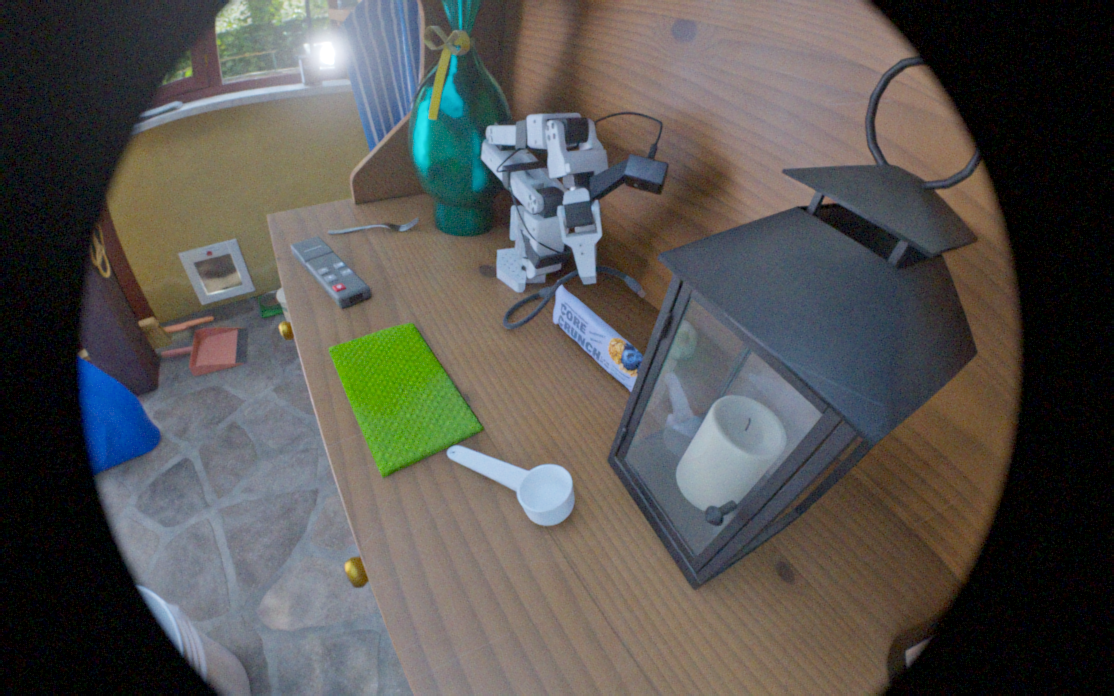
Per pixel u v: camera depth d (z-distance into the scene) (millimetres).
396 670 923
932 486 329
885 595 306
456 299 541
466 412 402
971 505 298
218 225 1606
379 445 362
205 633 888
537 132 427
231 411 1403
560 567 310
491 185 602
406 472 353
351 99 1615
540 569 307
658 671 262
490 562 307
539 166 517
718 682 258
